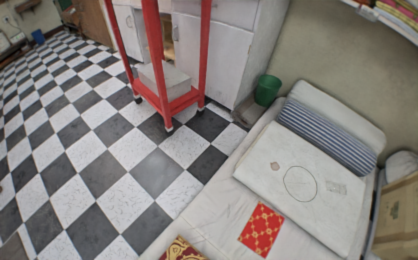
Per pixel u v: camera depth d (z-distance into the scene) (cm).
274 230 65.1
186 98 94.4
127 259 66.1
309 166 76.2
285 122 90.4
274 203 68.0
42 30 241.6
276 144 84.1
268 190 69.8
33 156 96.8
